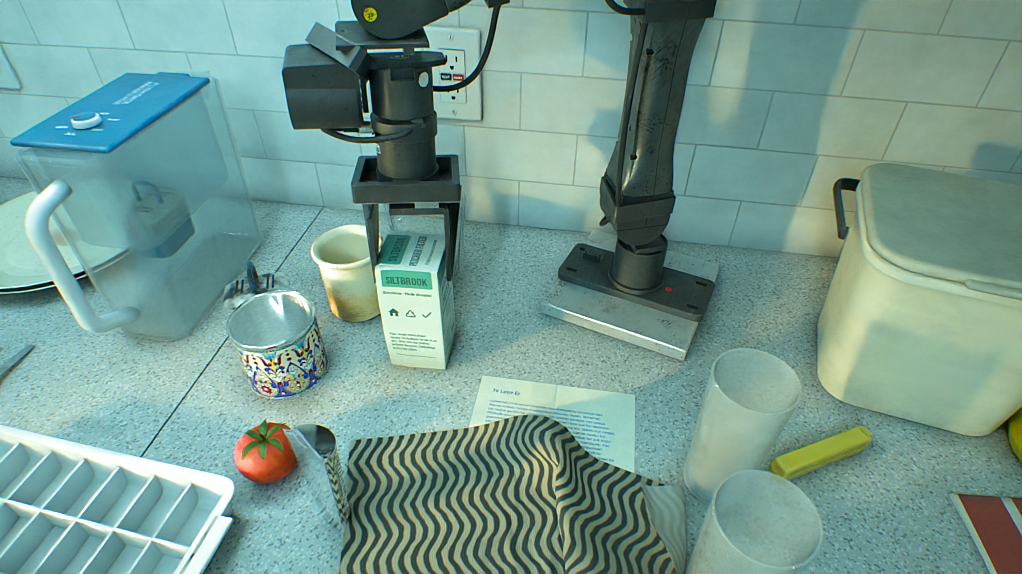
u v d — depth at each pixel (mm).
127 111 604
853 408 631
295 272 800
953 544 516
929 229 532
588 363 679
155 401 632
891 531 526
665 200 647
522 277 795
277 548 511
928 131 701
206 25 762
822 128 720
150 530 518
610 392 646
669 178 630
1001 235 526
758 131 736
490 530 524
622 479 564
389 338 645
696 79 708
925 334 542
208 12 750
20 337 702
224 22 756
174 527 509
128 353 684
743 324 729
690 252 840
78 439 594
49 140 555
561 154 800
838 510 541
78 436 596
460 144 815
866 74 672
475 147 814
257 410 624
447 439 597
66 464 559
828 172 755
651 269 710
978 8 611
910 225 537
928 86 669
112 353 684
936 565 502
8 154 957
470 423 614
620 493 553
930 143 710
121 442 592
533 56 722
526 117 774
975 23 620
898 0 619
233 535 520
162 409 624
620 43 695
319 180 892
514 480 562
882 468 575
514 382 656
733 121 733
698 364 678
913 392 591
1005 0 602
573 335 713
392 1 467
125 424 608
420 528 525
